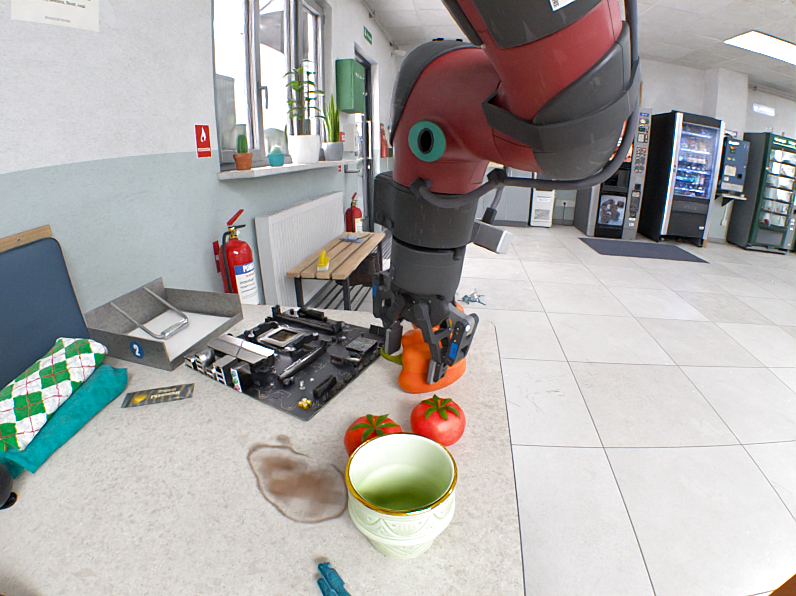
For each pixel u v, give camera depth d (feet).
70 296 2.631
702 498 3.331
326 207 8.452
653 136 15.192
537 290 9.519
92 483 0.977
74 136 2.605
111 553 0.767
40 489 0.904
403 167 1.019
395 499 1.000
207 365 1.613
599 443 4.364
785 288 9.933
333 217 8.973
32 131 2.178
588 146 0.628
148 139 3.532
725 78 13.099
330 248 7.647
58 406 1.162
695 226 14.492
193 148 4.311
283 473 1.113
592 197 15.271
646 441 4.303
